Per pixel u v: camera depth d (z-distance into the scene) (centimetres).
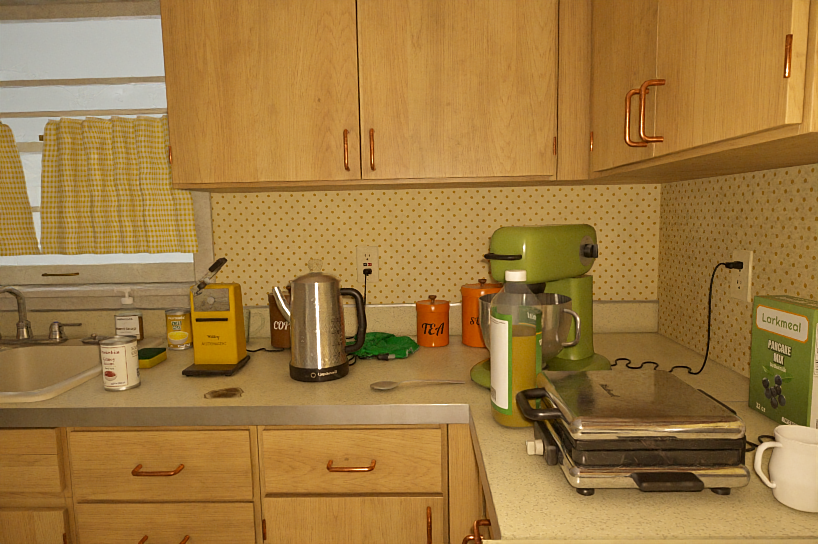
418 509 112.0
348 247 168.5
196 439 112.6
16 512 114.8
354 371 131.5
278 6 129.0
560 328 110.5
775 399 95.1
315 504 112.6
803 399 88.4
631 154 100.9
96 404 111.6
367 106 131.1
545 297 125.3
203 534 115.0
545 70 128.9
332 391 116.8
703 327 139.8
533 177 133.8
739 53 66.2
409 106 130.8
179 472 113.5
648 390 80.0
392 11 128.4
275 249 169.2
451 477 111.3
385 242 167.9
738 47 66.4
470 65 129.3
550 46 128.2
